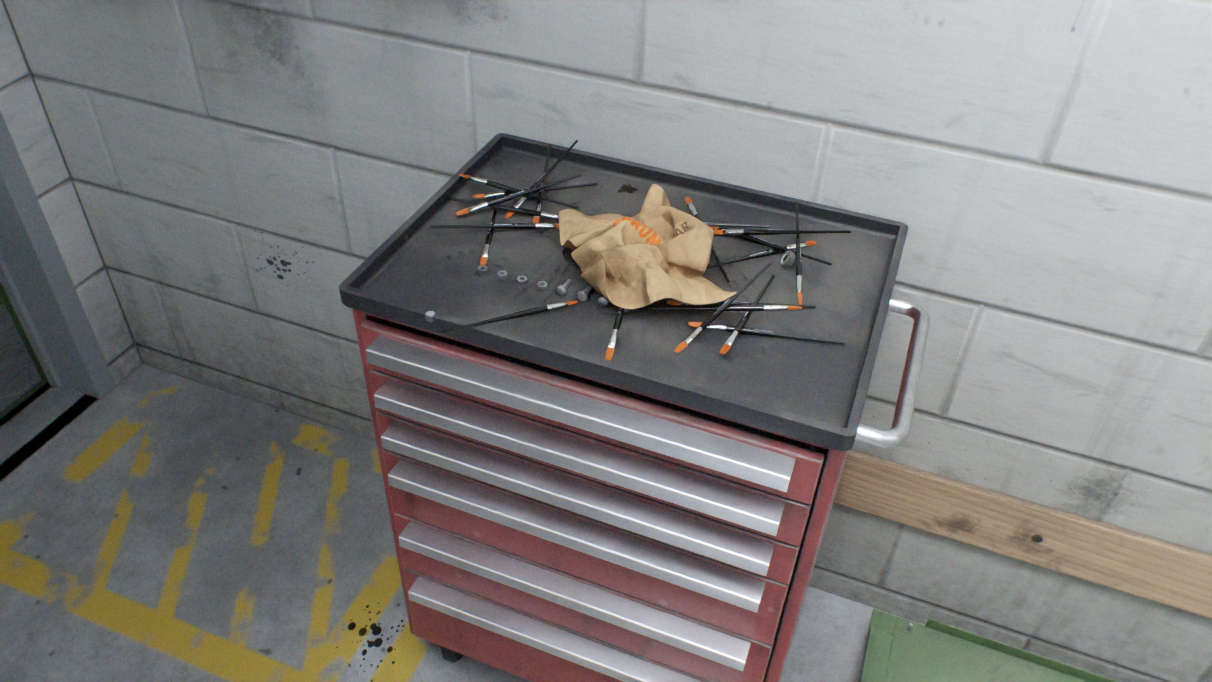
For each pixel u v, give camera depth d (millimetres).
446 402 1244
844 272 1301
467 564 1421
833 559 1927
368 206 1817
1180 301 1327
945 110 1290
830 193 1431
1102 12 1149
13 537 2037
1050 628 1813
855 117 1344
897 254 1301
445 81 1573
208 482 2175
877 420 1663
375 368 1270
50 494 2132
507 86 1532
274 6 1612
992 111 1267
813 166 1414
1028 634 1846
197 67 1765
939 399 1586
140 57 1806
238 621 1896
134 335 2413
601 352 1152
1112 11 1142
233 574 1982
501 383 1158
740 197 1430
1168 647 1728
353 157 1754
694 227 1246
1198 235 1263
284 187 1873
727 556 1176
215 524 2082
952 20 1217
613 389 1241
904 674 1710
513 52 1490
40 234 2076
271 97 1741
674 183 1460
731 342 1148
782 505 1127
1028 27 1188
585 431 1186
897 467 1692
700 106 1424
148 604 1919
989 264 1403
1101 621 1752
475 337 1154
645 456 1174
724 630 1335
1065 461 1565
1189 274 1299
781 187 1456
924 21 1230
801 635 1915
